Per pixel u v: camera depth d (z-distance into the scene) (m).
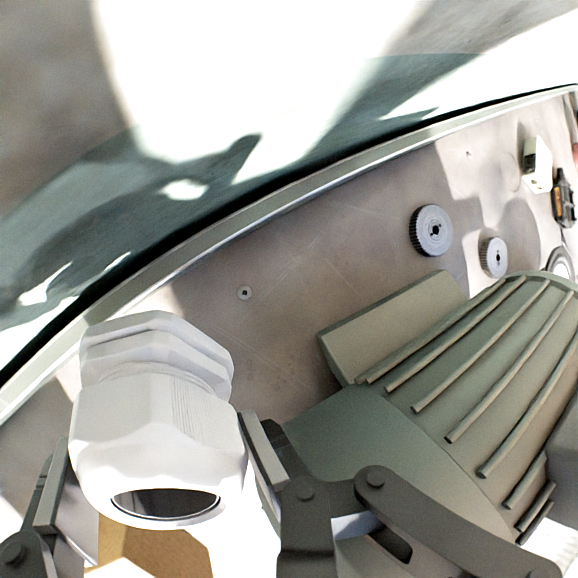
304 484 0.054
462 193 0.307
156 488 0.051
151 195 0.059
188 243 0.112
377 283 0.234
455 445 0.098
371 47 0.053
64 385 0.085
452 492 0.080
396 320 0.218
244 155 0.081
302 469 0.064
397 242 0.249
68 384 0.087
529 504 0.090
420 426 0.106
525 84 0.254
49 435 0.066
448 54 0.078
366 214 0.231
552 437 0.098
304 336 0.194
